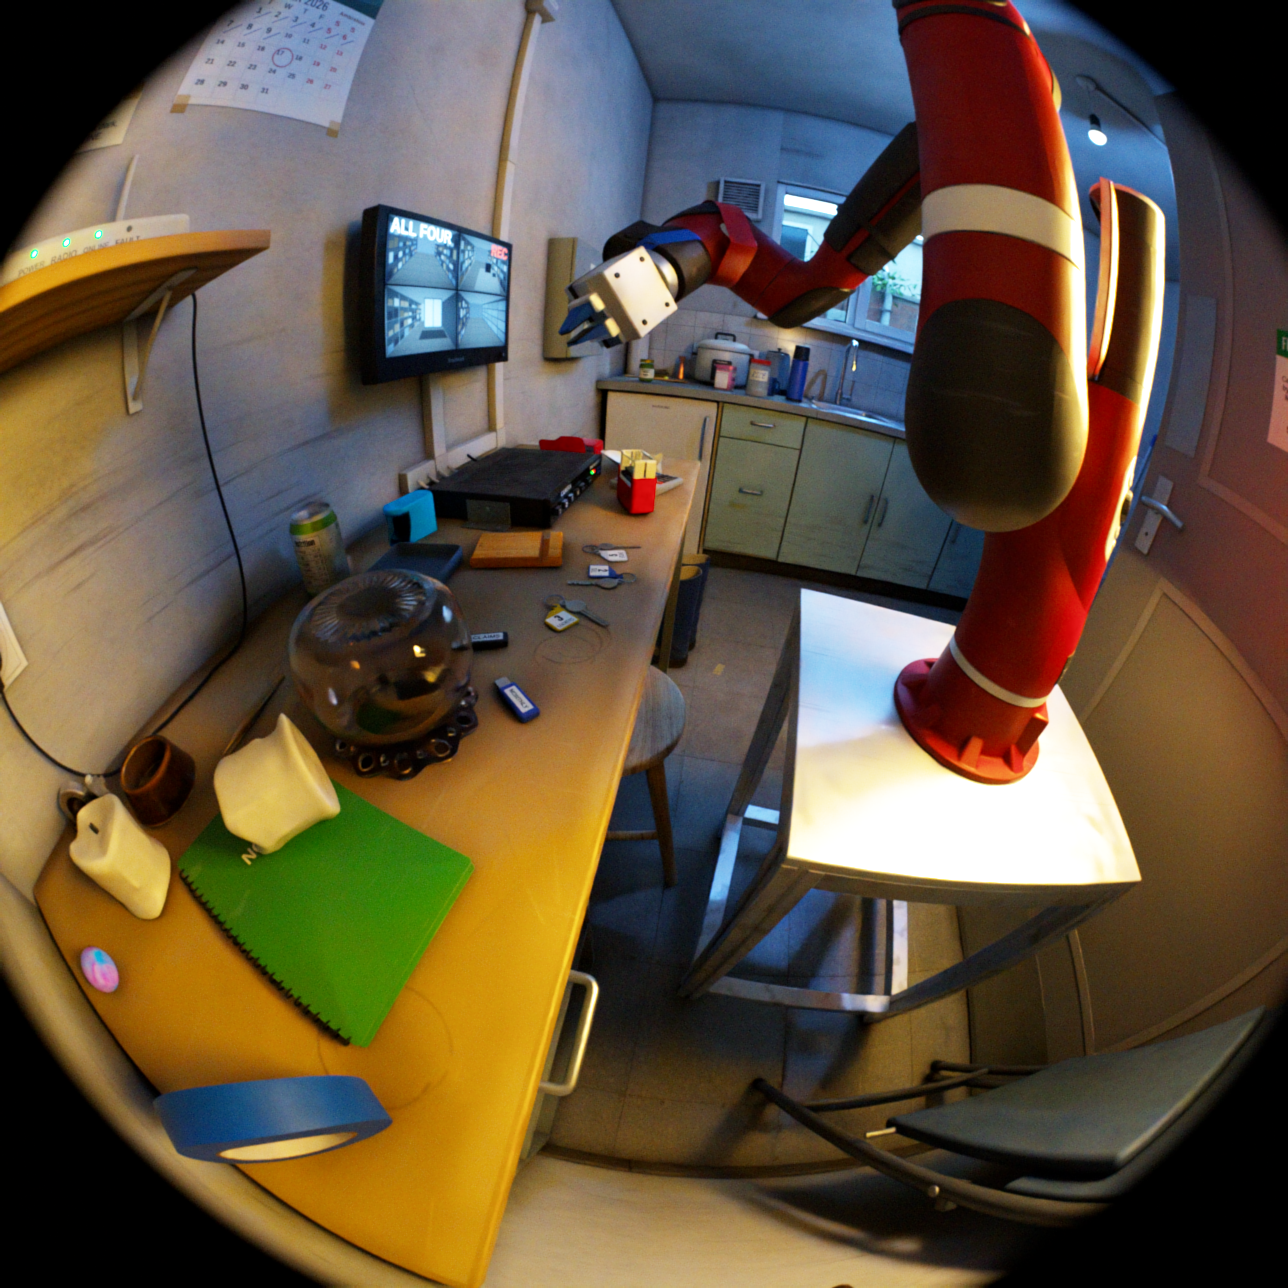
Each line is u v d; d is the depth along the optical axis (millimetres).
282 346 379
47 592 138
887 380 2079
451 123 433
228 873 189
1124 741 495
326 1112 64
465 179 563
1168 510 394
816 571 2214
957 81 79
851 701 470
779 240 1801
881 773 387
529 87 545
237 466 373
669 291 370
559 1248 91
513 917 234
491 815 294
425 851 250
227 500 370
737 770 1238
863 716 451
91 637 199
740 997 621
